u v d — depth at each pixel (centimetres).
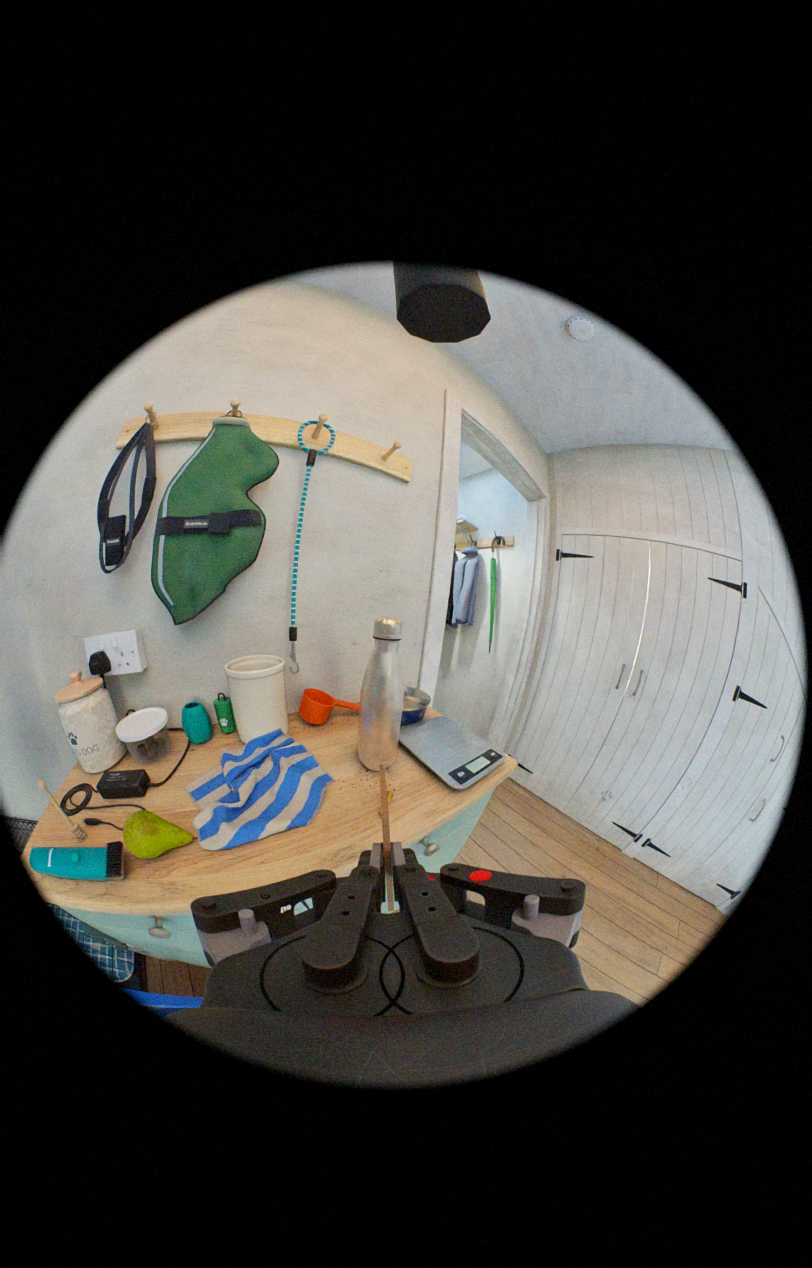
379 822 26.4
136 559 21.2
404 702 64.7
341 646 54.8
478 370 34.3
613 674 82.6
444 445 46.5
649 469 32.7
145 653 28.1
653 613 59.2
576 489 74.9
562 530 91.8
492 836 97.1
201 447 16.5
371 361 22.9
